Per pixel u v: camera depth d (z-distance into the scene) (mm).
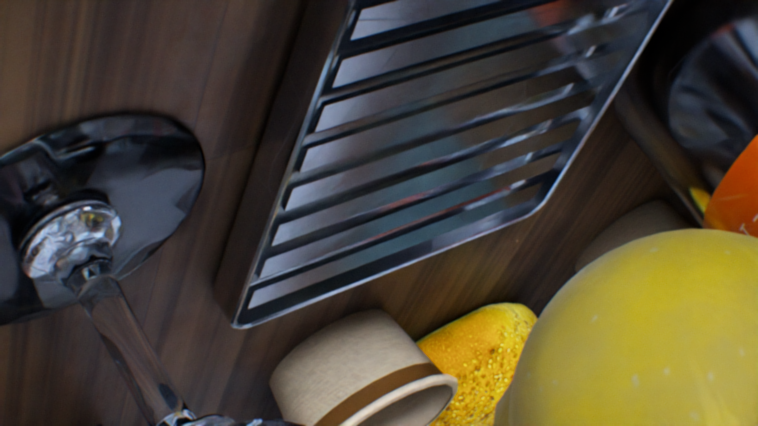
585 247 508
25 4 214
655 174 484
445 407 443
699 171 361
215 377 400
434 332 479
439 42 282
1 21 214
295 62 269
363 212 332
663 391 55
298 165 294
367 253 355
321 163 297
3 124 237
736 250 59
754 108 337
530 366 60
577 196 453
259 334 392
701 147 356
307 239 329
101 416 375
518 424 61
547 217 453
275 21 262
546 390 59
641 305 57
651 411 55
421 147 320
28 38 222
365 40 284
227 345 385
